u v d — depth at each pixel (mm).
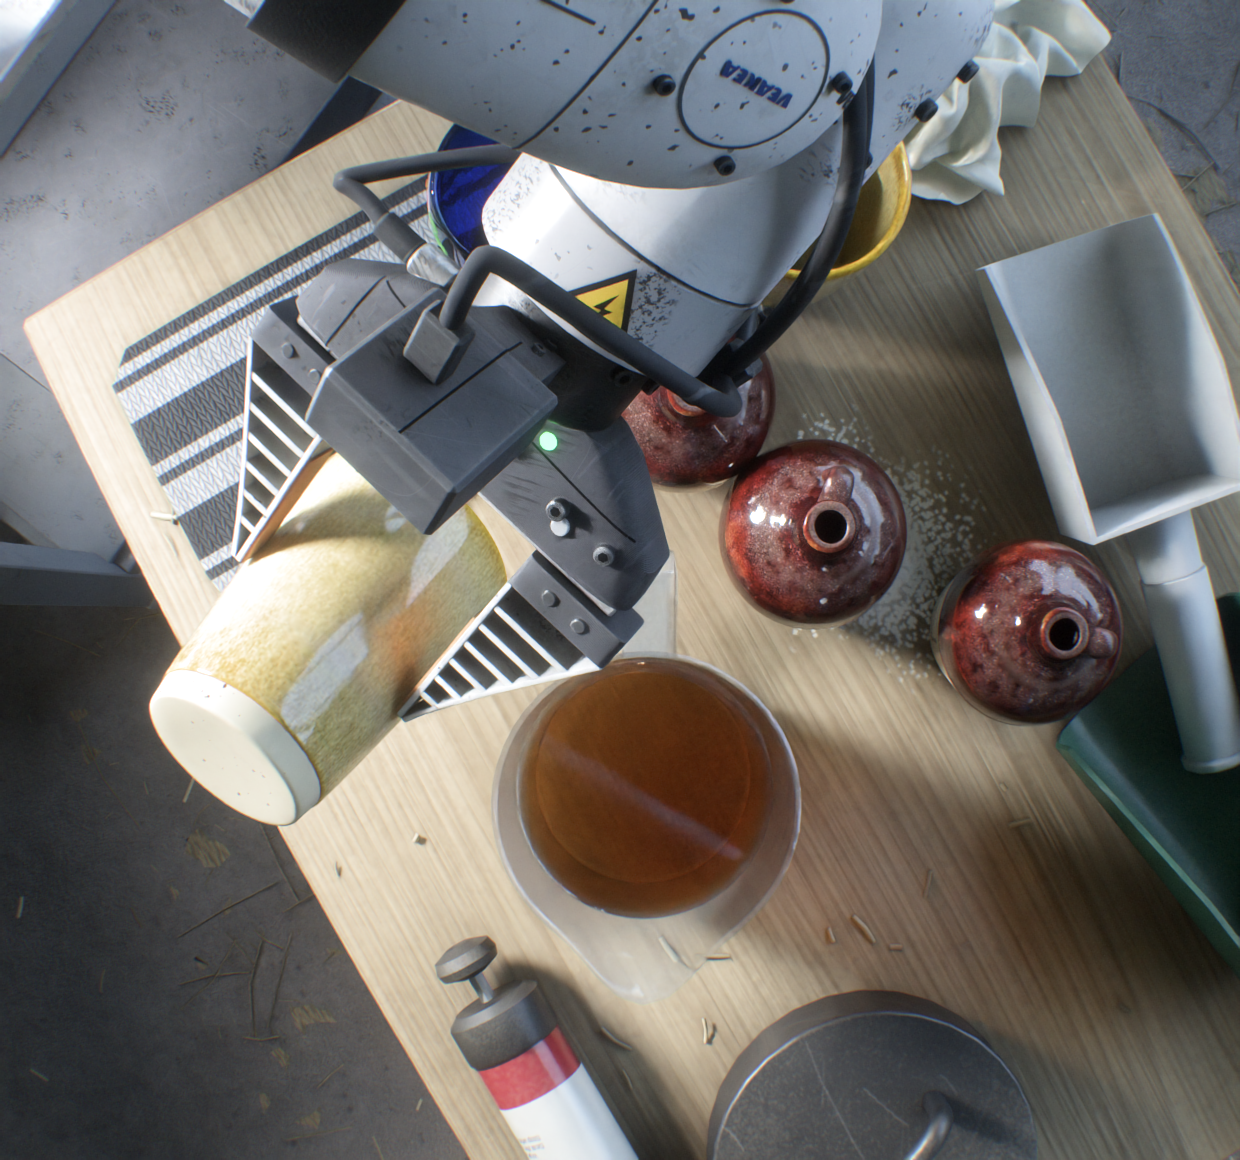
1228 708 646
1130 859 678
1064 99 691
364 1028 1507
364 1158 1502
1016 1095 635
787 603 598
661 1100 674
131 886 1512
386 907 678
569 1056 646
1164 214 689
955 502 684
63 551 1211
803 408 685
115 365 686
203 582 683
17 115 687
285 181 689
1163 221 689
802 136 288
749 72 266
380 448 346
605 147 273
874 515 592
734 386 403
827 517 679
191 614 682
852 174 347
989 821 679
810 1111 633
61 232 1209
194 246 688
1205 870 675
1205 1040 675
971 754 680
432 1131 1503
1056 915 677
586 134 269
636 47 253
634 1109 674
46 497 1303
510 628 465
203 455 680
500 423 354
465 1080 675
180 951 1509
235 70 1214
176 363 682
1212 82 1541
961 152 666
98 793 1515
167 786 1515
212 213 689
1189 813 676
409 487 349
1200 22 1544
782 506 590
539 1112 631
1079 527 635
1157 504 643
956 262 688
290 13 235
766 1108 634
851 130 339
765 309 682
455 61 246
